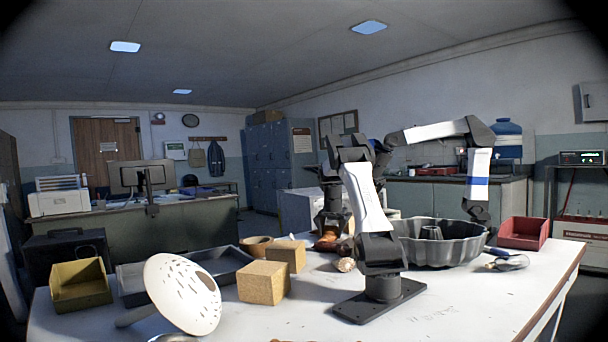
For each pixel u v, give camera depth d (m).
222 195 2.358
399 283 0.517
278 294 0.554
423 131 0.890
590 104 1.776
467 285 0.569
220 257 0.831
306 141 4.151
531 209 2.256
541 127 2.144
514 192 1.972
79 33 1.860
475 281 0.584
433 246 0.632
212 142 4.907
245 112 5.301
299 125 4.070
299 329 0.456
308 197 1.500
